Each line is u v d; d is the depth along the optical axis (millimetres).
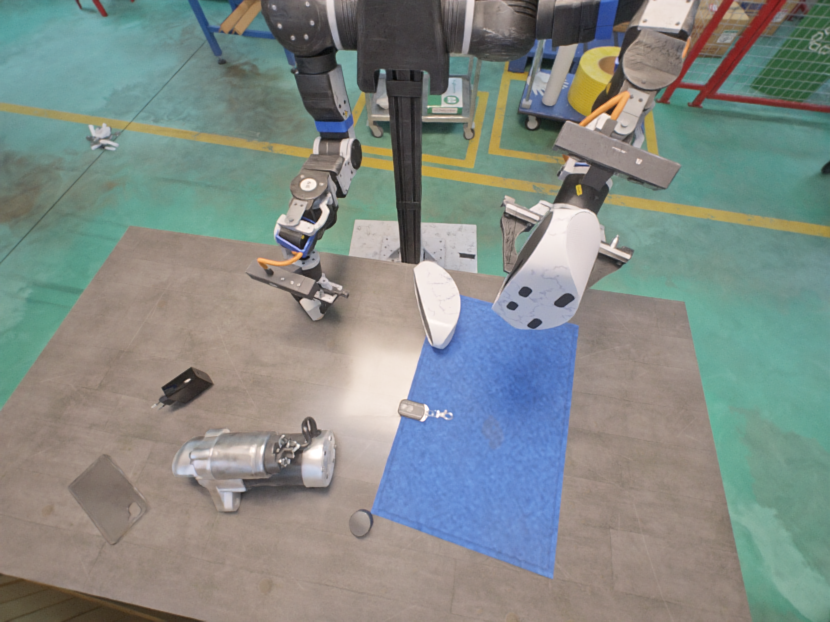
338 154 654
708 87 2146
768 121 2190
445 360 712
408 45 497
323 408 673
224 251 846
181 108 2286
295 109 2274
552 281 329
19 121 2234
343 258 834
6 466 629
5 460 634
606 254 405
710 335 1527
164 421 663
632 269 1688
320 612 532
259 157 2067
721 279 1659
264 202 1902
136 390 691
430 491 603
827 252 1727
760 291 1627
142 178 1992
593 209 407
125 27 2766
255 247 851
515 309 412
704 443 640
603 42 2358
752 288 1635
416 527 579
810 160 2027
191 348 731
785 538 1184
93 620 963
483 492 602
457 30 486
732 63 2019
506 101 2300
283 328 751
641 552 565
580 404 673
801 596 1113
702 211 1854
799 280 1654
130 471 624
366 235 1198
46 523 588
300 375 703
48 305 1616
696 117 2212
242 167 2028
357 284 801
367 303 778
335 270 819
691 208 1864
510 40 480
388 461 625
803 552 1166
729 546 568
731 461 1295
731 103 2276
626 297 781
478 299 781
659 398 678
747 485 1258
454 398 676
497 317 756
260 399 681
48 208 1891
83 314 769
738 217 1833
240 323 757
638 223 1819
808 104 2123
